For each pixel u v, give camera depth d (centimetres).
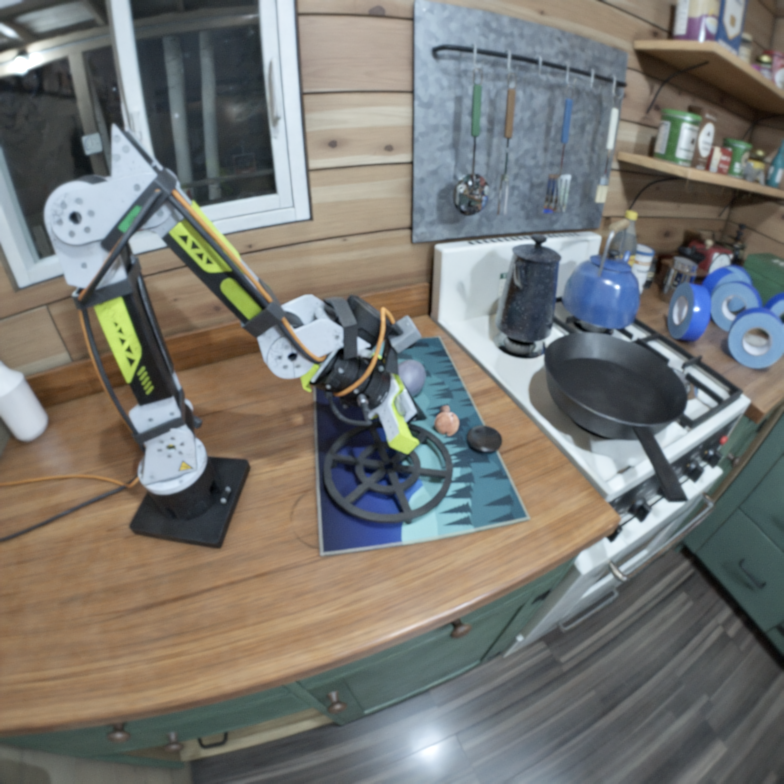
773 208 103.7
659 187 99.3
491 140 72.4
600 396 61.1
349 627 37.6
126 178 24.6
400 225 78.3
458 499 50.5
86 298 26.4
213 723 45.4
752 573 93.4
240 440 59.9
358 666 47.1
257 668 33.5
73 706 27.0
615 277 75.9
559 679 97.6
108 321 30.0
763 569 89.5
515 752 81.9
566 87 69.8
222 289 33.4
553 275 68.5
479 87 59.0
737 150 83.8
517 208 84.7
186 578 41.1
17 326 56.5
